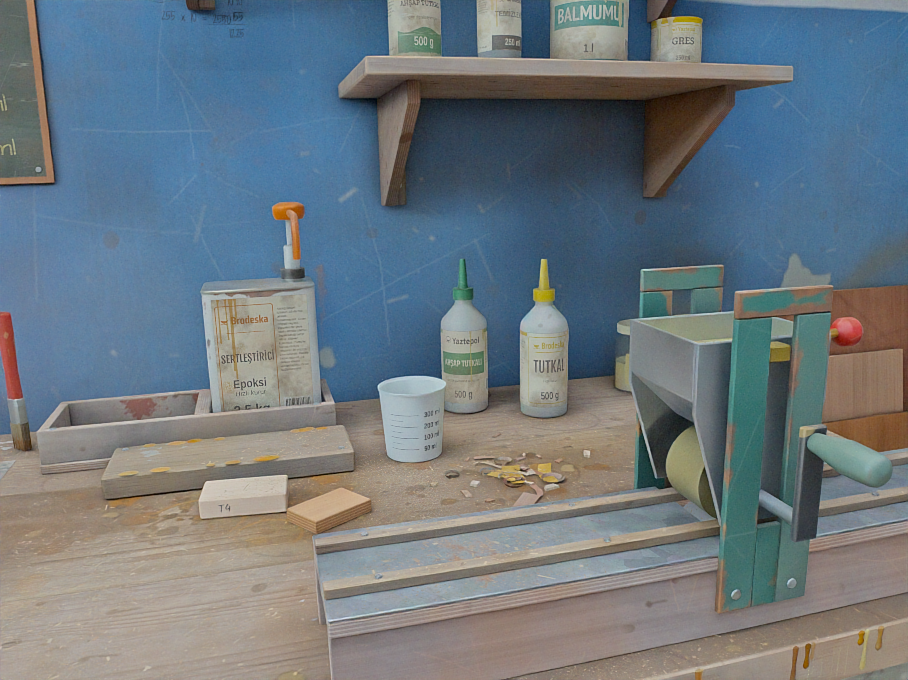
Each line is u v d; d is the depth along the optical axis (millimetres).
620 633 568
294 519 804
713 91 1122
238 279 1201
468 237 1287
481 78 978
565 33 1033
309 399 1052
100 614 641
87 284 1143
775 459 586
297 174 1192
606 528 620
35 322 1134
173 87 1119
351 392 1289
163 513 839
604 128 1311
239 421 1013
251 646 595
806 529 533
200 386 1220
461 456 992
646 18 1290
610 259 1366
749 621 600
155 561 732
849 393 1509
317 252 1225
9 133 1066
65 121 1089
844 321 636
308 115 1178
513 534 614
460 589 534
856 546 614
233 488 844
